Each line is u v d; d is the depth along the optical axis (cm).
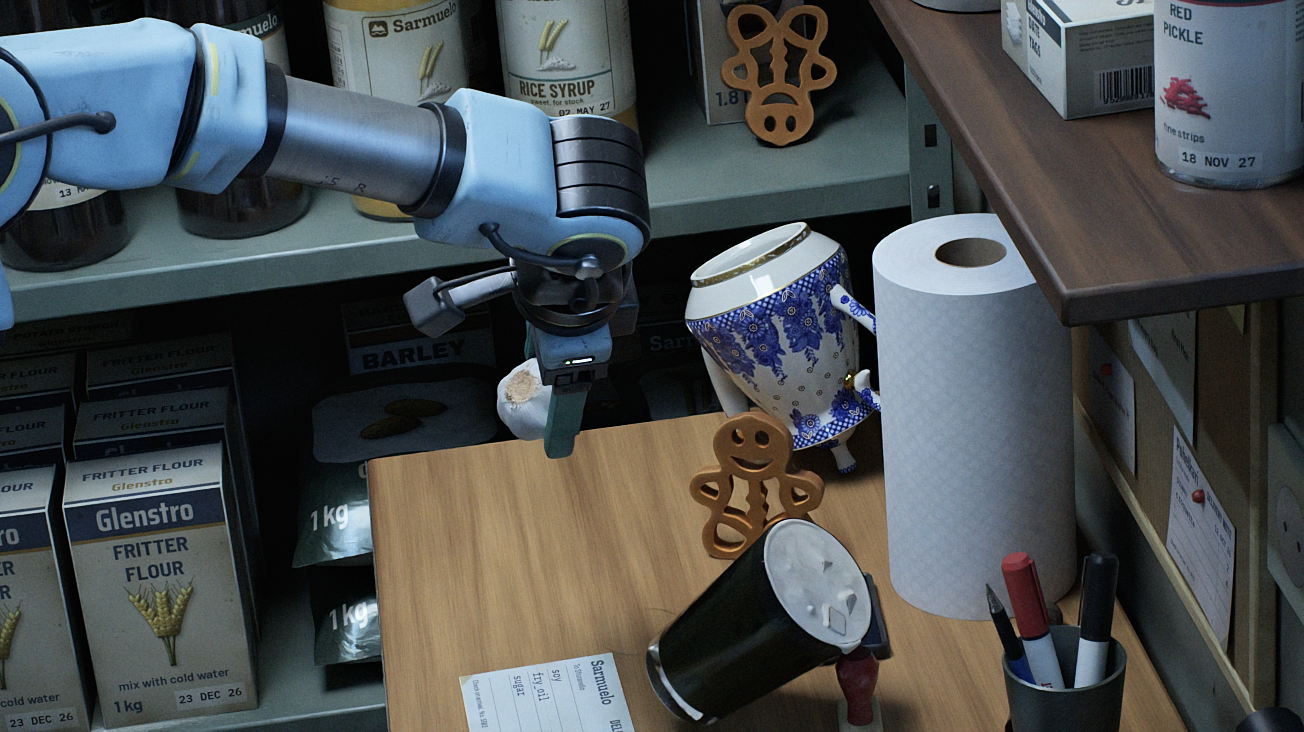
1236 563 166.9
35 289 221.3
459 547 206.6
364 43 219.4
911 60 158.7
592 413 268.1
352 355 264.9
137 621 236.5
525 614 197.7
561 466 216.1
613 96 226.9
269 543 266.1
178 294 222.9
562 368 170.0
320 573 247.0
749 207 225.7
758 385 206.5
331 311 275.8
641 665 190.7
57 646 236.3
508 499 212.3
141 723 240.4
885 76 244.5
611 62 225.8
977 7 161.7
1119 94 146.9
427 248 223.8
